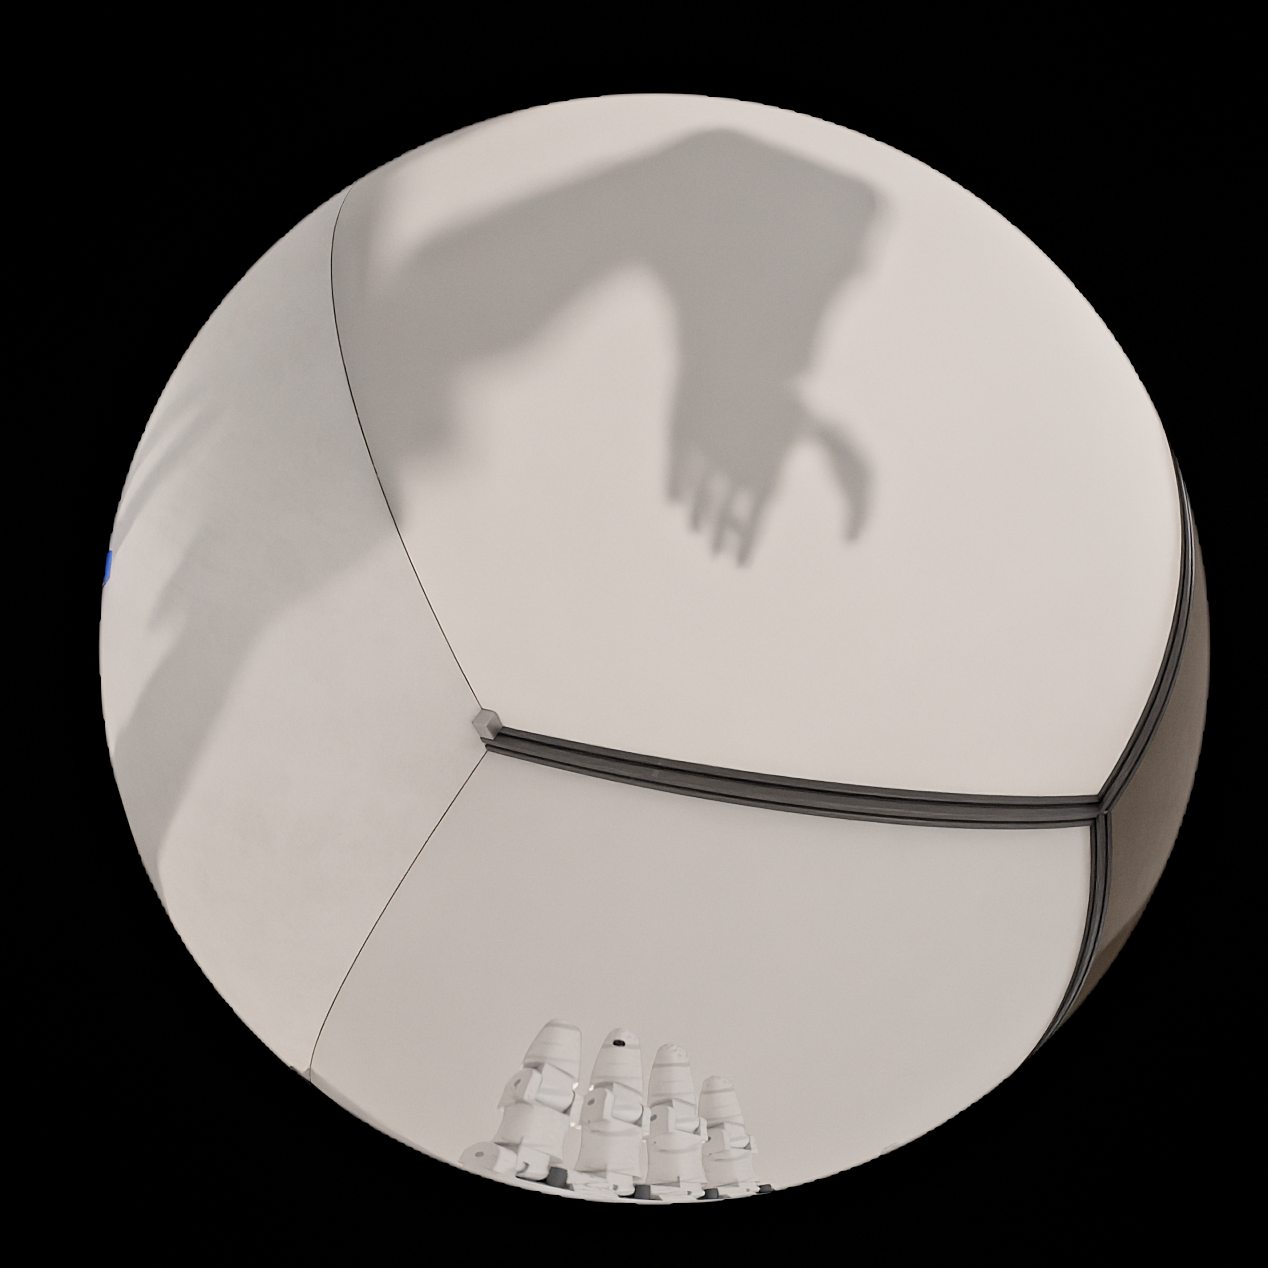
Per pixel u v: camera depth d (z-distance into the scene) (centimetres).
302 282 25.0
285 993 28.4
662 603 44.1
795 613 39.9
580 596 47.0
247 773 32.7
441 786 59.9
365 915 45.5
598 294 27.8
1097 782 36.7
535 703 61.3
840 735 46.8
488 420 37.5
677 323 27.9
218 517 27.7
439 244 26.3
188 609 25.7
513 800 61.0
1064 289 10.2
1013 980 27.7
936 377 23.9
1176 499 13.4
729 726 51.5
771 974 38.5
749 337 27.1
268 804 34.8
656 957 42.2
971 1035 24.6
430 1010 37.7
